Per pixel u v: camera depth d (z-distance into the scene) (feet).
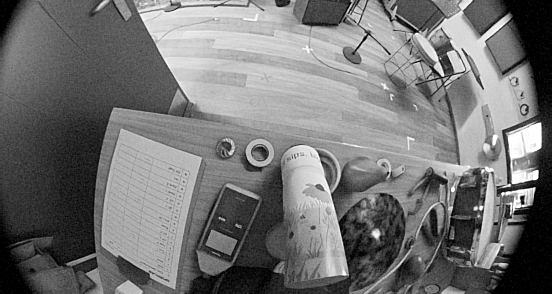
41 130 0.563
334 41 5.210
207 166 0.959
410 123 4.678
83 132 1.151
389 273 0.799
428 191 0.985
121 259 0.694
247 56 4.661
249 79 4.458
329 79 4.700
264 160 0.965
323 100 4.487
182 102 3.772
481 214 0.480
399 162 1.067
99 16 0.852
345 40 5.316
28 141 0.414
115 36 1.225
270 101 4.341
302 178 0.659
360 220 0.910
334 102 4.507
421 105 5.024
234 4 5.359
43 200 0.537
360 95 4.678
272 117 4.233
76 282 0.386
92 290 0.582
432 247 0.866
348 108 4.507
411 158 1.088
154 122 0.996
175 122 1.008
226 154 0.962
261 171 0.978
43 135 0.592
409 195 1.002
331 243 0.409
